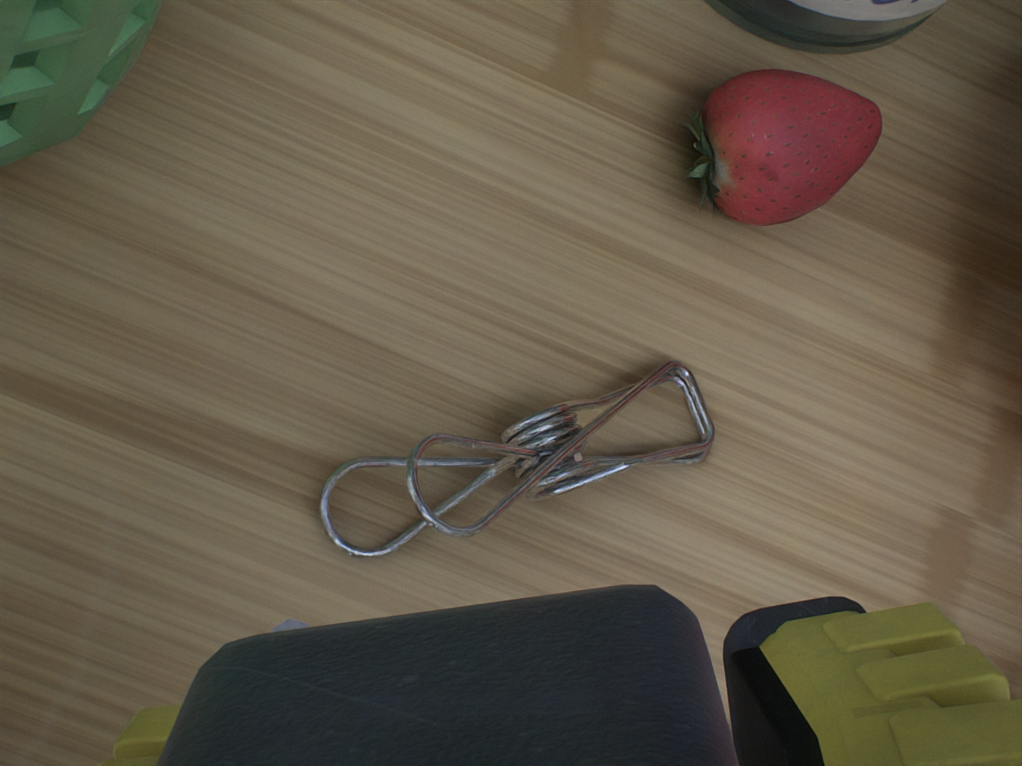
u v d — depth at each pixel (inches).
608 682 2.85
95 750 10.05
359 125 11.45
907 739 5.59
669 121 12.07
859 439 11.83
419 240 11.36
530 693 2.85
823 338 11.95
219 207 11.06
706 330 11.74
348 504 10.80
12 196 10.73
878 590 11.59
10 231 10.68
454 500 10.84
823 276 12.08
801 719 6.02
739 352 11.76
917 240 12.35
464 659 3.03
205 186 11.07
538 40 11.96
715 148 11.39
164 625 10.33
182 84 11.21
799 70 12.44
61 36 8.64
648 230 11.81
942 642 6.35
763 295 11.92
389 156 11.45
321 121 11.39
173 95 11.17
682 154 12.03
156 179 11.00
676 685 2.83
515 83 11.83
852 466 11.77
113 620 10.26
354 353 11.05
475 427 11.14
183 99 11.18
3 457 10.33
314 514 10.73
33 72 9.32
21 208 10.73
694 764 2.56
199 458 10.63
